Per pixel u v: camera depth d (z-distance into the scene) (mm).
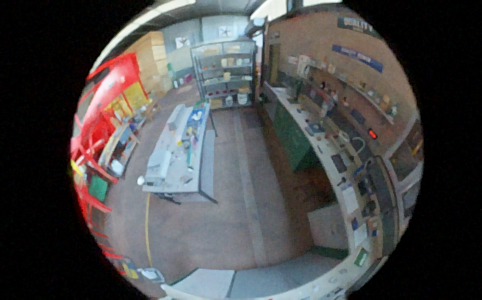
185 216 1369
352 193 700
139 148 2288
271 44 2354
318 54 1019
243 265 940
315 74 1325
